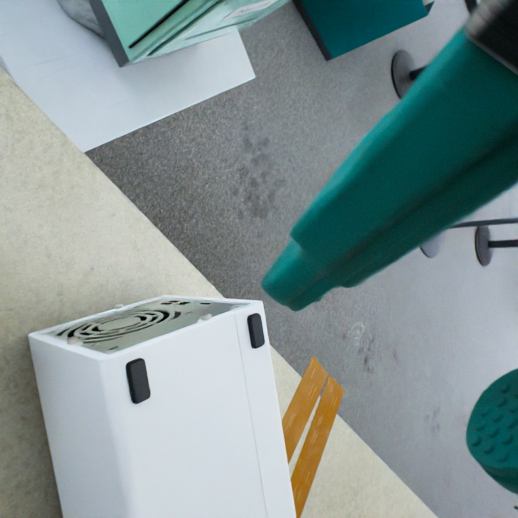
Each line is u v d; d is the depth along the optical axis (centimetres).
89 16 48.0
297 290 9.1
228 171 169.5
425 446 263.3
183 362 28.3
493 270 355.9
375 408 229.2
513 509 356.9
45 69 46.7
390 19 186.5
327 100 215.5
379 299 237.6
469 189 5.5
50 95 46.9
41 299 36.9
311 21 204.5
